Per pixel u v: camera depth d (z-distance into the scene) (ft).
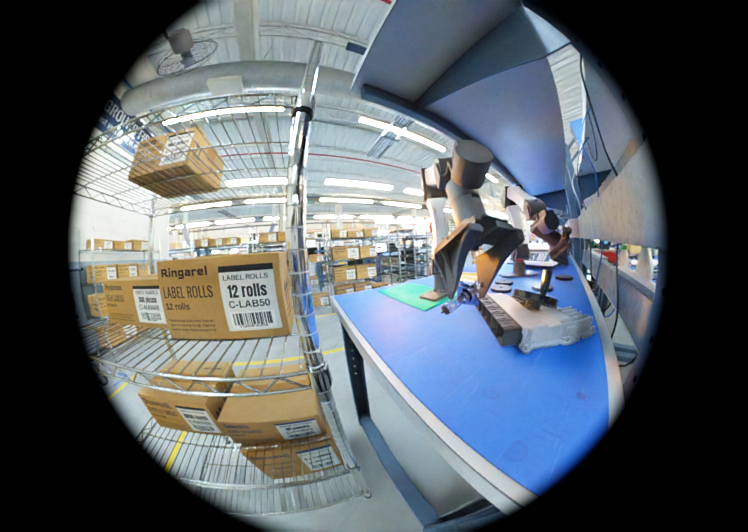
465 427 0.245
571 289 0.788
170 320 0.438
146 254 3.445
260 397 0.889
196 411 0.431
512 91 0.544
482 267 0.718
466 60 0.414
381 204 23.582
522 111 0.687
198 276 0.563
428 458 1.058
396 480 0.679
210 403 0.564
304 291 0.509
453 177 0.666
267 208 30.215
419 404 0.393
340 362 4.058
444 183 0.864
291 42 3.176
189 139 0.599
